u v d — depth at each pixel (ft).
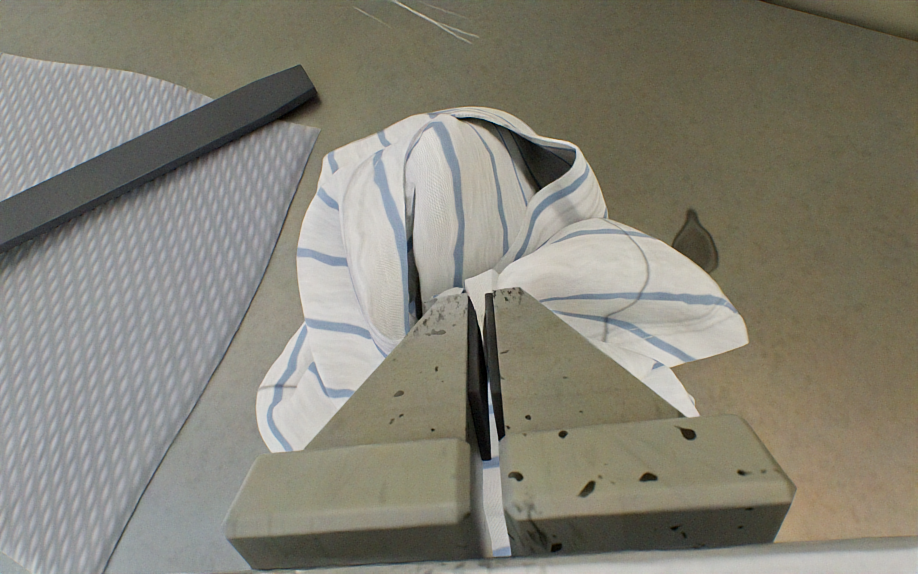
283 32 0.735
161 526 0.509
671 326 0.476
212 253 0.613
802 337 0.512
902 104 0.594
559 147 0.445
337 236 0.457
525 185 0.501
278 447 0.466
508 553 0.376
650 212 0.577
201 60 0.731
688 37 0.660
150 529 0.509
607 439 0.165
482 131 0.416
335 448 0.186
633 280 0.389
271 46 0.727
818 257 0.540
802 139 0.591
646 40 0.665
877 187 0.561
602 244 0.374
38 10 0.805
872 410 0.482
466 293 0.311
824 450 0.474
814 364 0.502
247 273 0.599
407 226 0.373
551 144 0.438
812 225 0.553
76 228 0.646
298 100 0.665
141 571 0.496
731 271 0.544
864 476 0.464
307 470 0.176
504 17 0.703
